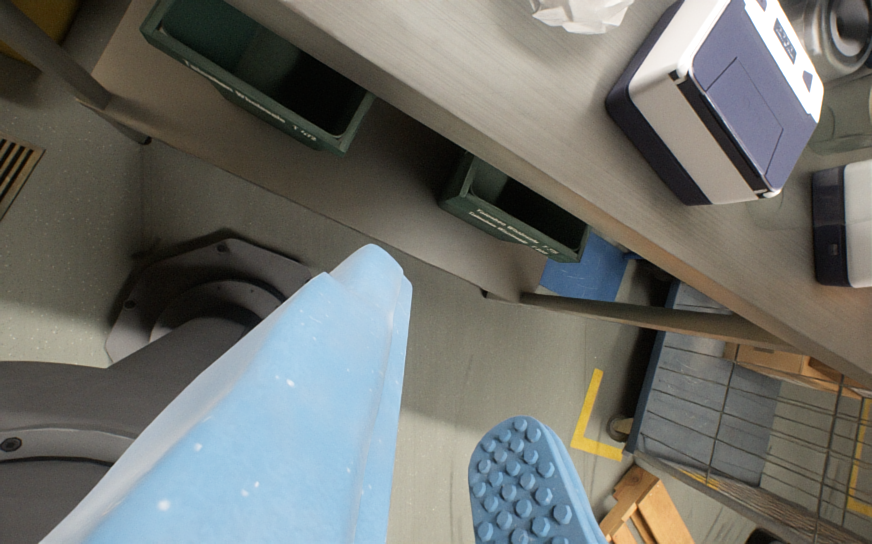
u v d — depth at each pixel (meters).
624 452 1.321
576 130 0.242
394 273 0.059
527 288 1.020
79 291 0.831
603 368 1.421
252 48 0.755
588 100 0.246
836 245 0.333
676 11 0.251
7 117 0.791
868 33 0.293
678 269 0.301
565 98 0.239
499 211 0.691
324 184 0.814
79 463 0.165
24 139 0.799
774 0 0.237
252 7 0.186
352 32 0.187
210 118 0.731
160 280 0.845
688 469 1.288
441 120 0.219
